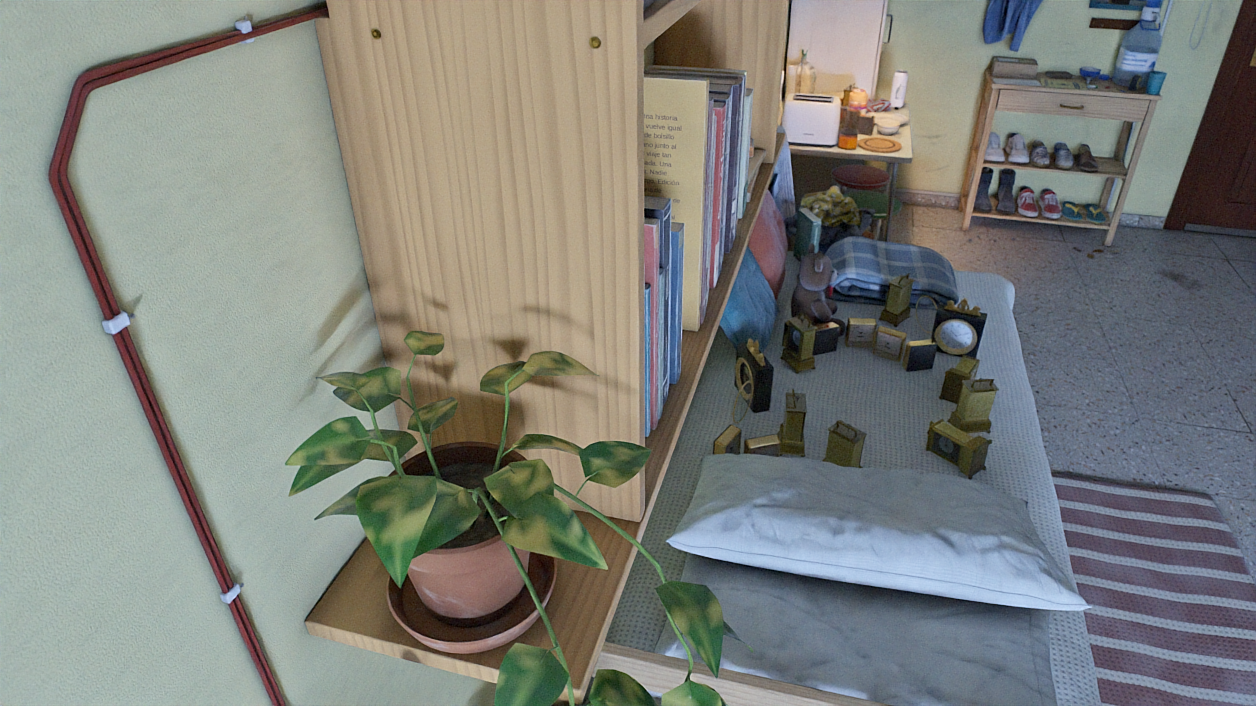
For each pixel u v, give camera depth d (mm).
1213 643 2109
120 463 451
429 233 627
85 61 394
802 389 2114
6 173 364
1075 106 3886
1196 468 2711
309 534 641
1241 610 2193
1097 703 1344
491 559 571
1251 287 3800
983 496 1528
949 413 2018
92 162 407
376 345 701
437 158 589
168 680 508
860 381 2141
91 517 436
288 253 569
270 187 541
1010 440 1922
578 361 655
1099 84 3928
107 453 441
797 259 2753
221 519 539
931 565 1349
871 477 1607
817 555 1385
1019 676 1270
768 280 2447
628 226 577
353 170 615
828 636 1350
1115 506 2556
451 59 545
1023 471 1826
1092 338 3427
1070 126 4236
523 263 618
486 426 723
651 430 850
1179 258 4068
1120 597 2250
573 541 509
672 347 895
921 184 4621
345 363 658
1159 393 3082
